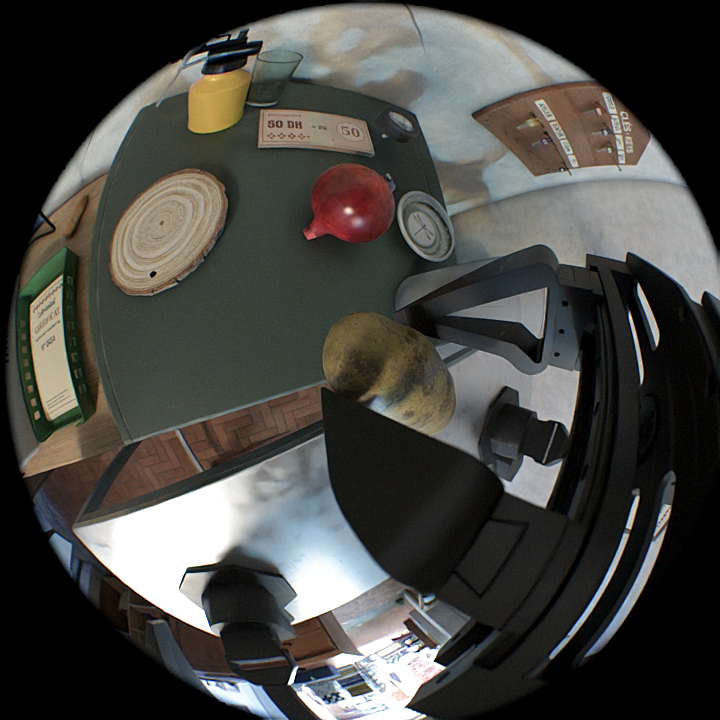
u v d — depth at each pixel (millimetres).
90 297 76
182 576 144
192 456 707
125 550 93
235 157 123
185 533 159
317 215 152
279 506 227
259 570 214
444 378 103
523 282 60
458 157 388
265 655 86
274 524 225
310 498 248
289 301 186
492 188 545
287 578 241
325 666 375
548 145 215
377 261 225
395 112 156
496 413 450
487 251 778
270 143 131
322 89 132
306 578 260
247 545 205
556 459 328
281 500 227
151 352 125
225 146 112
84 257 99
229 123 98
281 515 229
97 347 90
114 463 229
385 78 136
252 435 1032
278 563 231
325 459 252
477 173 460
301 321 195
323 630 558
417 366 84
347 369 73
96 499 122
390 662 2536
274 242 168
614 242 325
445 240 256
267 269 170
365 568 329
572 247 474
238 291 161
